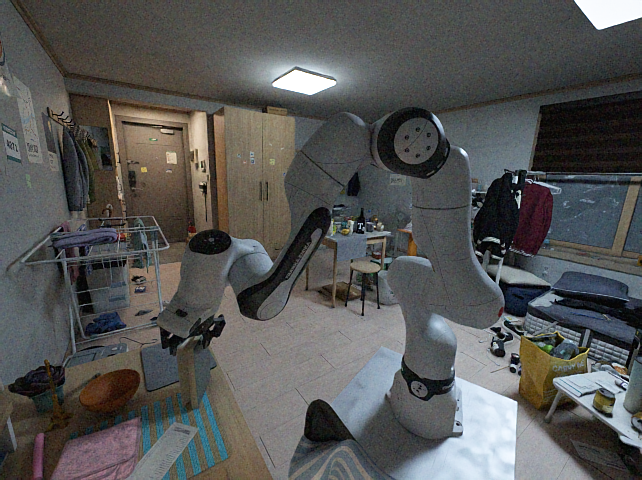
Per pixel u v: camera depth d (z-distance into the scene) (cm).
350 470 40.3
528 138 321.9
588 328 207.0
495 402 72.1
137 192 461.9
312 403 52.7
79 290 252.0
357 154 48.3
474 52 218.1
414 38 199.2
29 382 63.6
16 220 134.7
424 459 56.9
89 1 167.4
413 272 60.7
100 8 174.4
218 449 57.8
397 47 213.9
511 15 167.9
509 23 176.4
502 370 192.9
